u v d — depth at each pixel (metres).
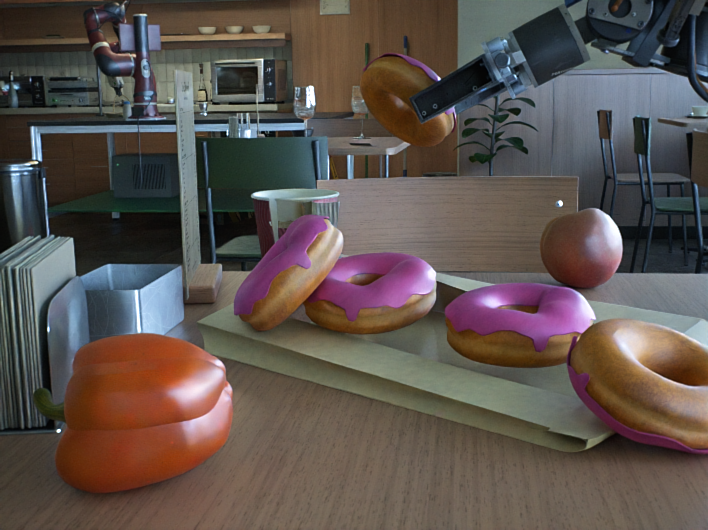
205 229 6.596
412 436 0.554
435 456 0.523
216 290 0.927
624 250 5.485
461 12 5.778
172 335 0.792
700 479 0.487
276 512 0.458
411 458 0.521
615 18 0.830
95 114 7.301
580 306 0.632
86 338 0.675
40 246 0.626
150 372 0.466
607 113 4.925
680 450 0.511
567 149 5.839
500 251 1.498
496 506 0.460
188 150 0.934
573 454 0.523
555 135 5.833
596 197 5.870
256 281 0.674
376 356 0.655
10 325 0.561
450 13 7.411
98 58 5.658
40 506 0.469
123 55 5.691
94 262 5.395
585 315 0.623
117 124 5.698
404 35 7.487
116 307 0.734
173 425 0.467
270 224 0.932
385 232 1.500
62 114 7.335
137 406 0.461
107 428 0.463
